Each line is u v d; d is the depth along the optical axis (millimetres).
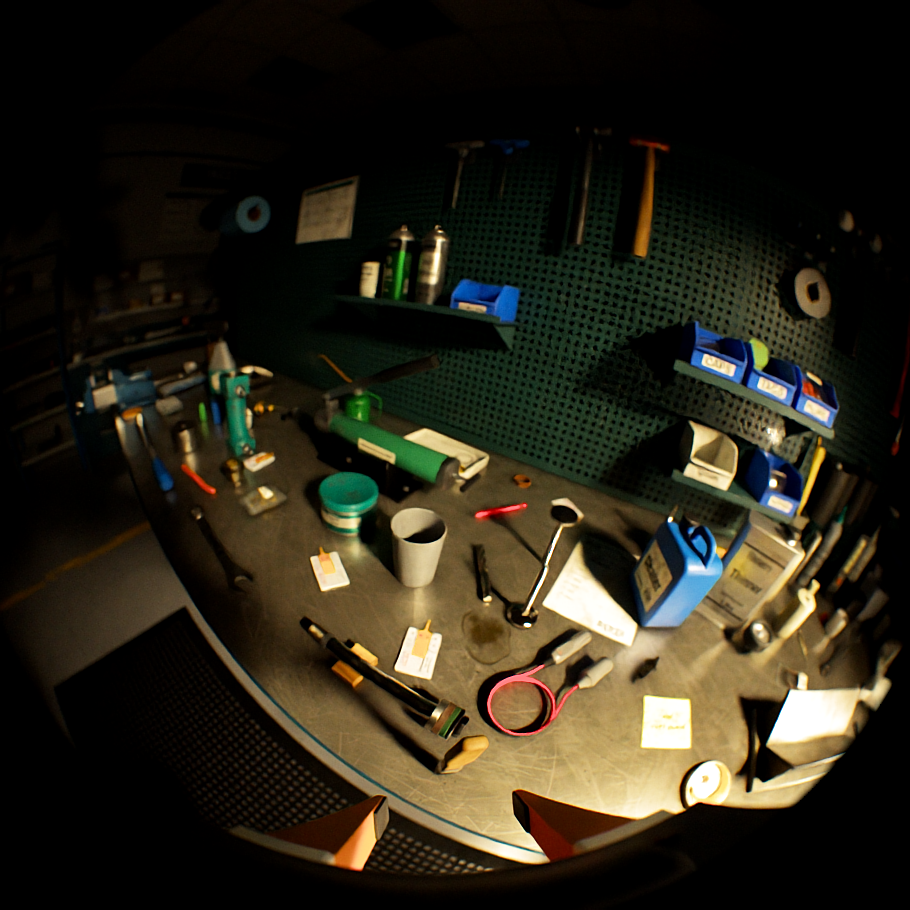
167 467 526
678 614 355
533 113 1870
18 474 814
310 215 901
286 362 1183
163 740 401
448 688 290
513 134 545
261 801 391
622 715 253
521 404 769
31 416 839
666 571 365
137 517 1284
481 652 340
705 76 622
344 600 379
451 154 631
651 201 453
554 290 647
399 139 671
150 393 777
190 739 475
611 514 650
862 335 290
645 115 1377
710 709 230
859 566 304
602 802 152
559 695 287
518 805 82
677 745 196
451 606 402
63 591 599
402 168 702
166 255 1788
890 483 273
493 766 205
